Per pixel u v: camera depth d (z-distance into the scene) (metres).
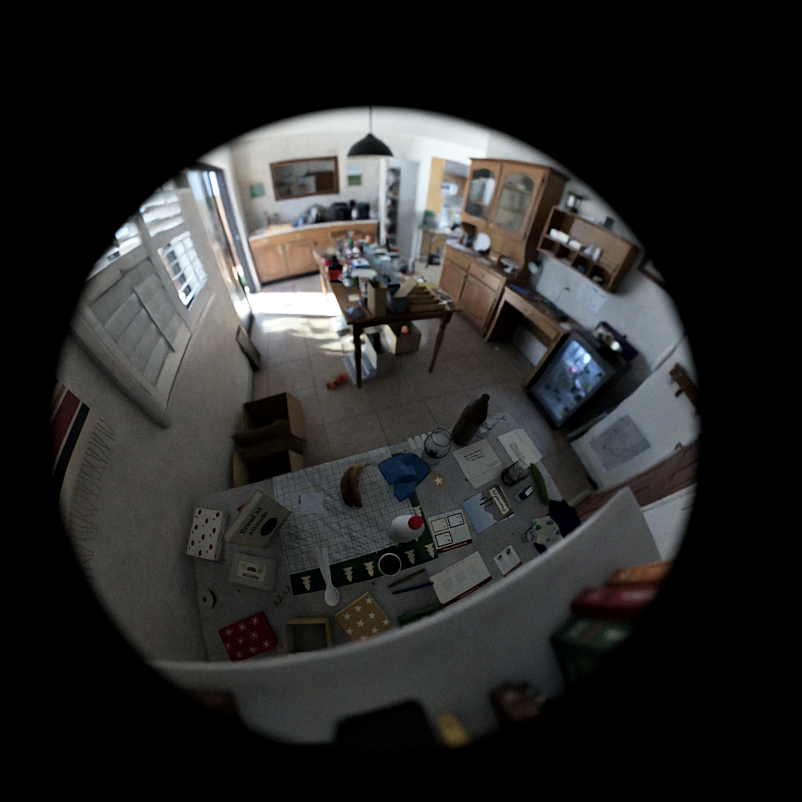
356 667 0.143
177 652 0.389
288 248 2.927
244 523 0.517
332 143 1.972
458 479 0.835
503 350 2.473
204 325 1.213
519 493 0.757
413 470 0.827
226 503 0.756
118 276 0.433
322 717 0.114
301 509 0.761
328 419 1.865
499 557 0.676
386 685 0.134
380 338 2.090
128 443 0.519
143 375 0.597
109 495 0.400
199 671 0.121
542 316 1.616
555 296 1.767
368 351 2.126
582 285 1.437
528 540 0.665
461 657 0.146
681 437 0.784
